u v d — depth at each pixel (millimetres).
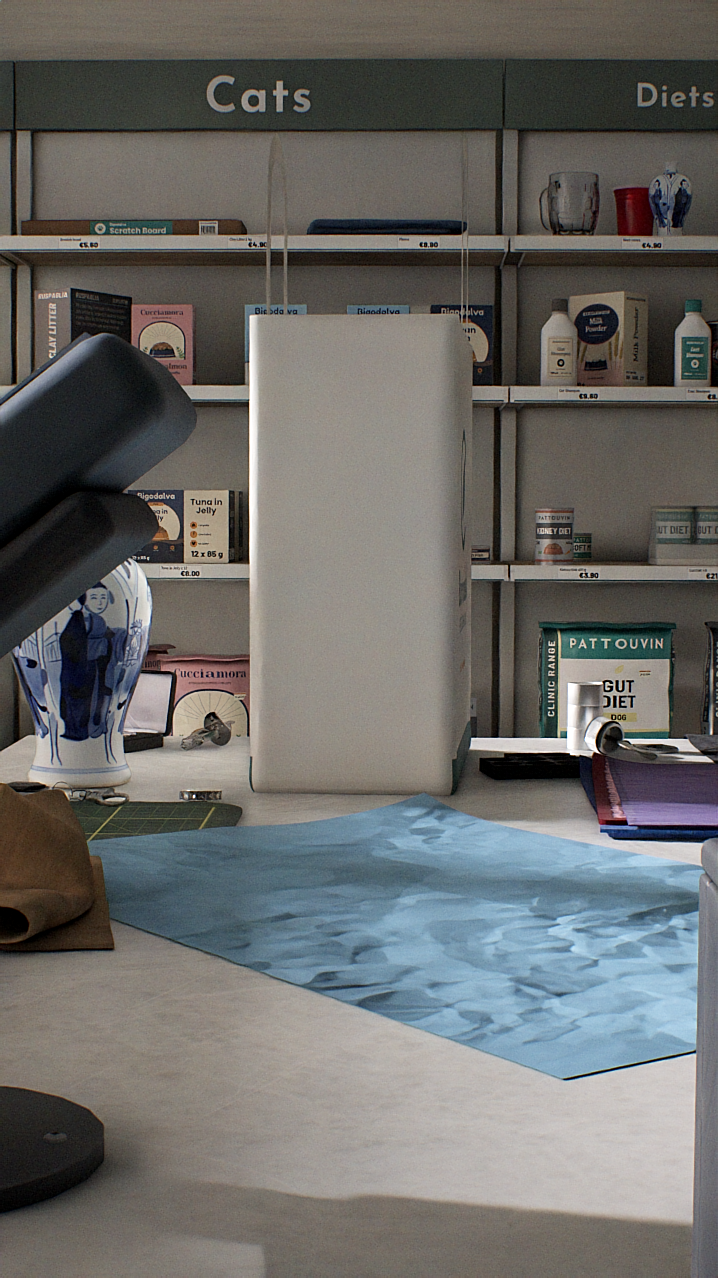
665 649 3799
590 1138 512
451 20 4103
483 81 4040
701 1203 321
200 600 4155
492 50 4106
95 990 669
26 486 441
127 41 4120
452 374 1116
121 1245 436
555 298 4099
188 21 4115
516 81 4039
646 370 3934
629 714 3787
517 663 4149
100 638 1138
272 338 1123
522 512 4129
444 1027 621
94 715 1154
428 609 1125
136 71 4054
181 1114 532
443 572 1122
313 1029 620
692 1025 624
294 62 4046
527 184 4085
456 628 1129
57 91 4060
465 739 1283
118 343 442
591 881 863
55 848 785
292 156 4092
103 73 4055
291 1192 471
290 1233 444
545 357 3851
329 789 1136
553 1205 462
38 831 783
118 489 501
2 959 715
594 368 3938
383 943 741
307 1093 552
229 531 3831
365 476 1124
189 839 962
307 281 4108
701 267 4089
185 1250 433
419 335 1116
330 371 1122
